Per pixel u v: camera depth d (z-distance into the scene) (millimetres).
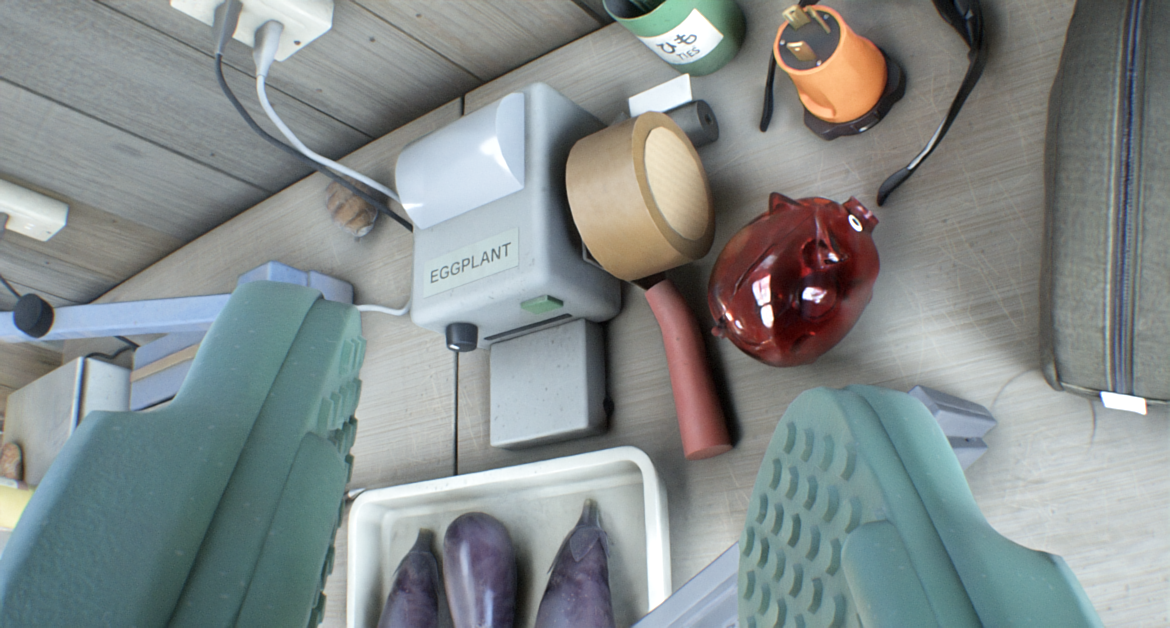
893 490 66
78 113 864
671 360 619
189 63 812
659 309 629
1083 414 472
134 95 850
